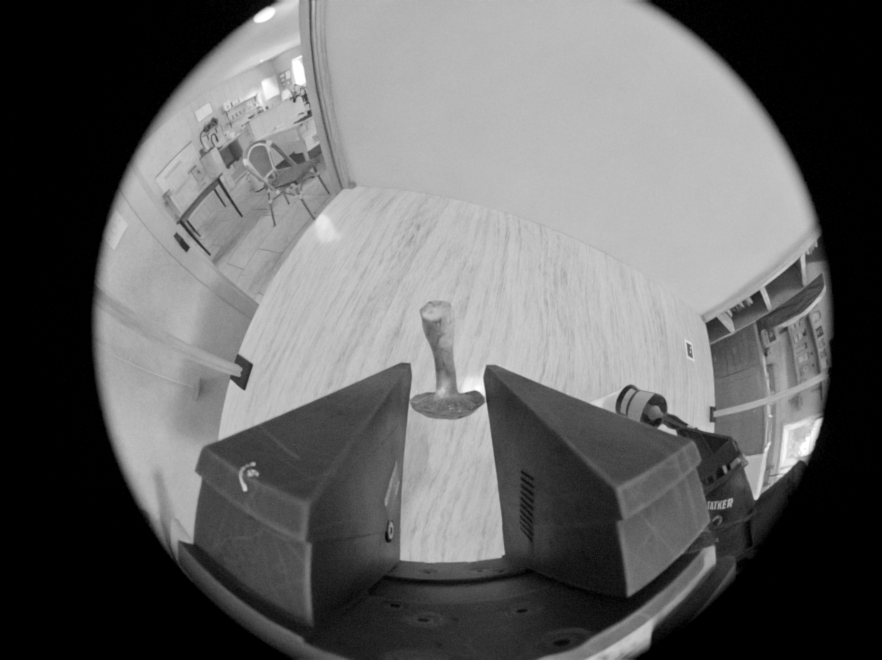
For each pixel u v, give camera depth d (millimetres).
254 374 280
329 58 129
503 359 357
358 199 475
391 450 56
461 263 422
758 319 393
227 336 540
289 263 379
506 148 343
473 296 396
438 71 200
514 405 61
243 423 238
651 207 321
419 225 452
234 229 1381
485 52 153
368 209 461
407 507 246
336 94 227
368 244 417
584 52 98
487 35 117
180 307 269
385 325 355
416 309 373
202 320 389
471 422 312
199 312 369
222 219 1443
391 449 56
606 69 111
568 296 426
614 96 154
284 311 337
